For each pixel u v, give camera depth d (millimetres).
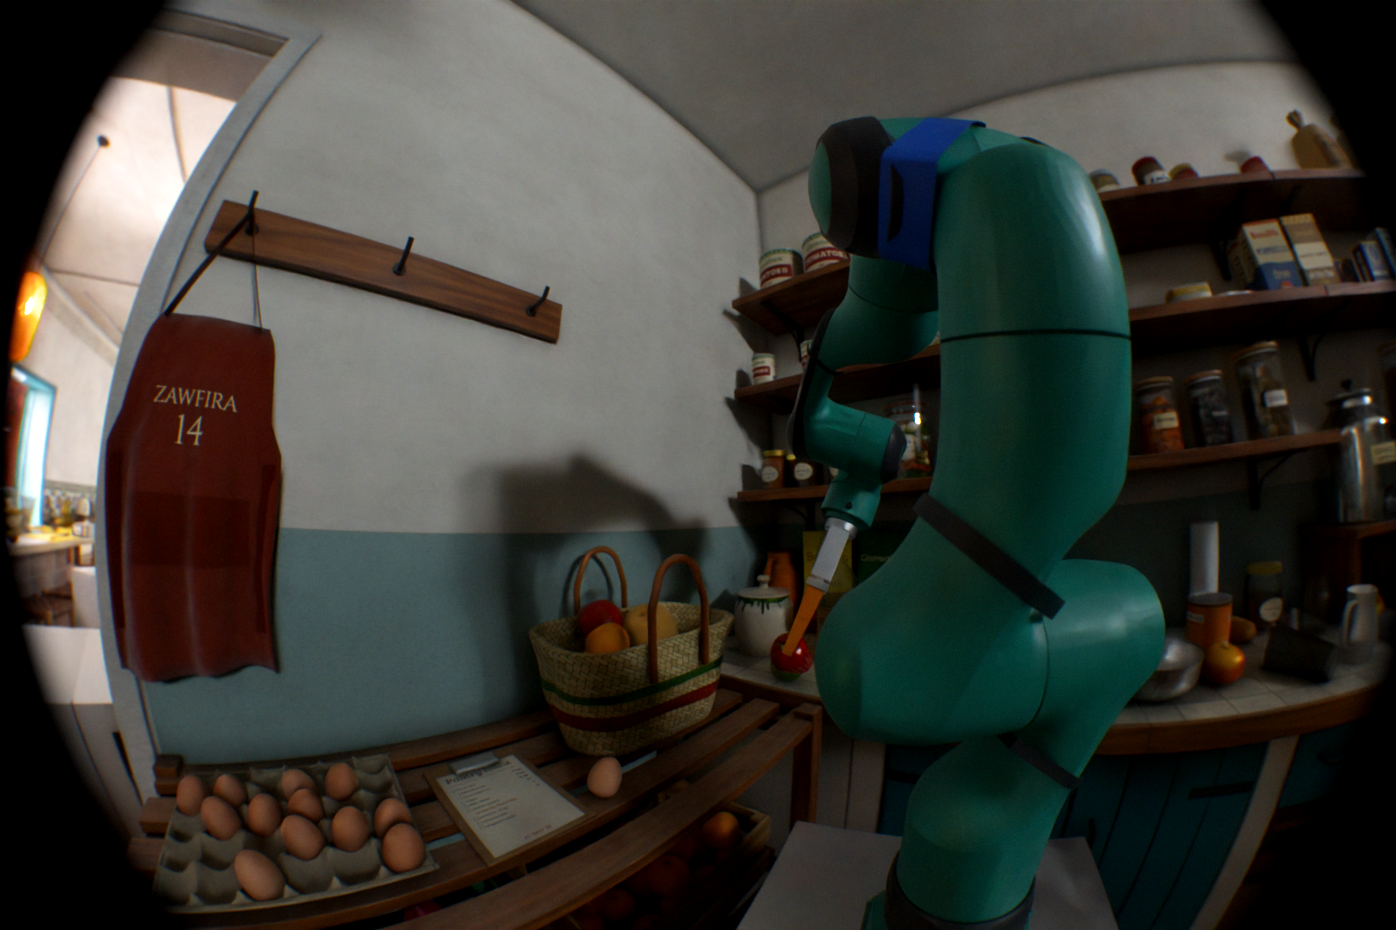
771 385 1107
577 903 240
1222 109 379
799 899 282
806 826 407
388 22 412
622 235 944
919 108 1037
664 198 1087
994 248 147
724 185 1371
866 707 183
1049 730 161
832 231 250
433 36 502
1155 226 568
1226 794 195
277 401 378
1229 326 448
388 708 443
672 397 1038
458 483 601
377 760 358
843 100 1059
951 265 175
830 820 645
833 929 234
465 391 623
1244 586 428
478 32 585
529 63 709
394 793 303
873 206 211
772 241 1497
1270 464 435
